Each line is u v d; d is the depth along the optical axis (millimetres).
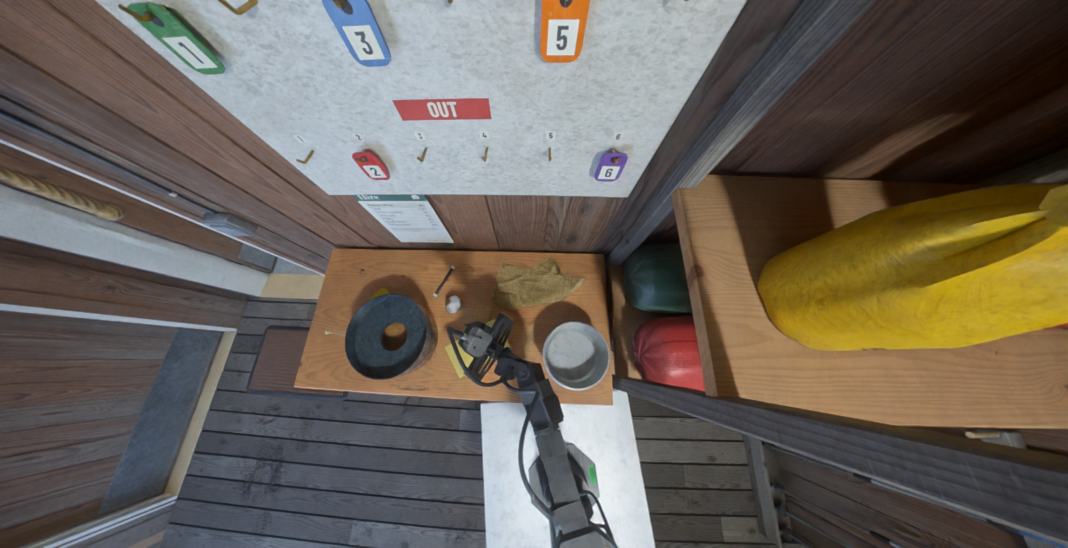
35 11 239
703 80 295
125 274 1171
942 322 200
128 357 1227
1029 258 156
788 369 321
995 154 363
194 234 1338
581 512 344
